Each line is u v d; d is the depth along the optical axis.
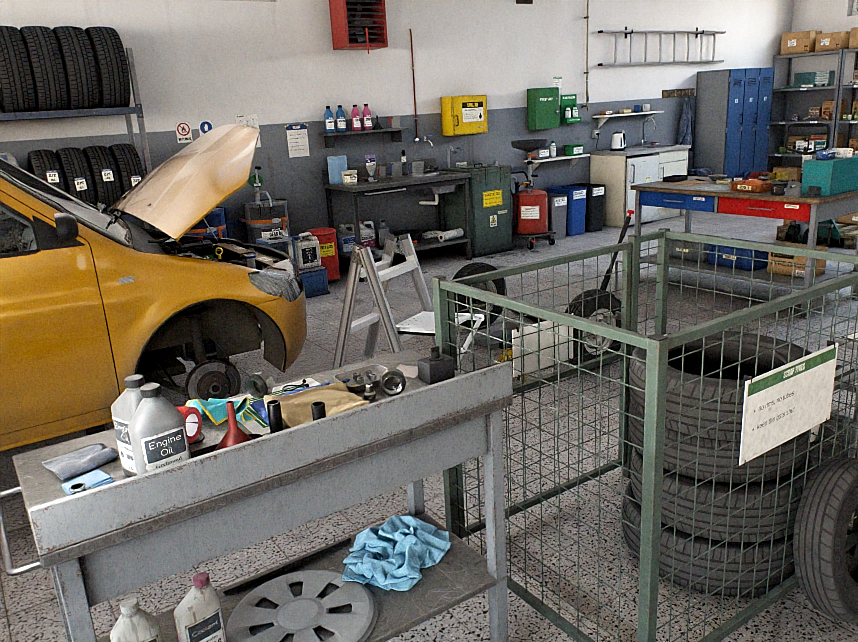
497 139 8.184
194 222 3.086
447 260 7.612
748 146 10.006
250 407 1.868
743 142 9.923
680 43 9.558
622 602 2.343
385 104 7.295
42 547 1.274
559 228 8.372
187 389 3.229
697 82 9.878
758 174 5.854
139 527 1.366
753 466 2.238
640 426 2.441
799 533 2.103
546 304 5.774
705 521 2.283
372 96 7.195
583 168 9.036
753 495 2.229
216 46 6.259
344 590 1.941
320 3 6.699
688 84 9.817
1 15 5.355
